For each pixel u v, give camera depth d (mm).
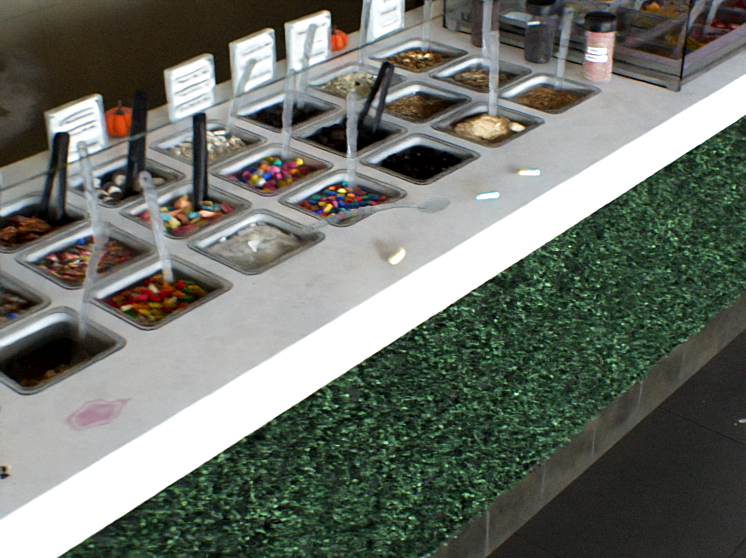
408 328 1910
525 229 2083
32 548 1452
